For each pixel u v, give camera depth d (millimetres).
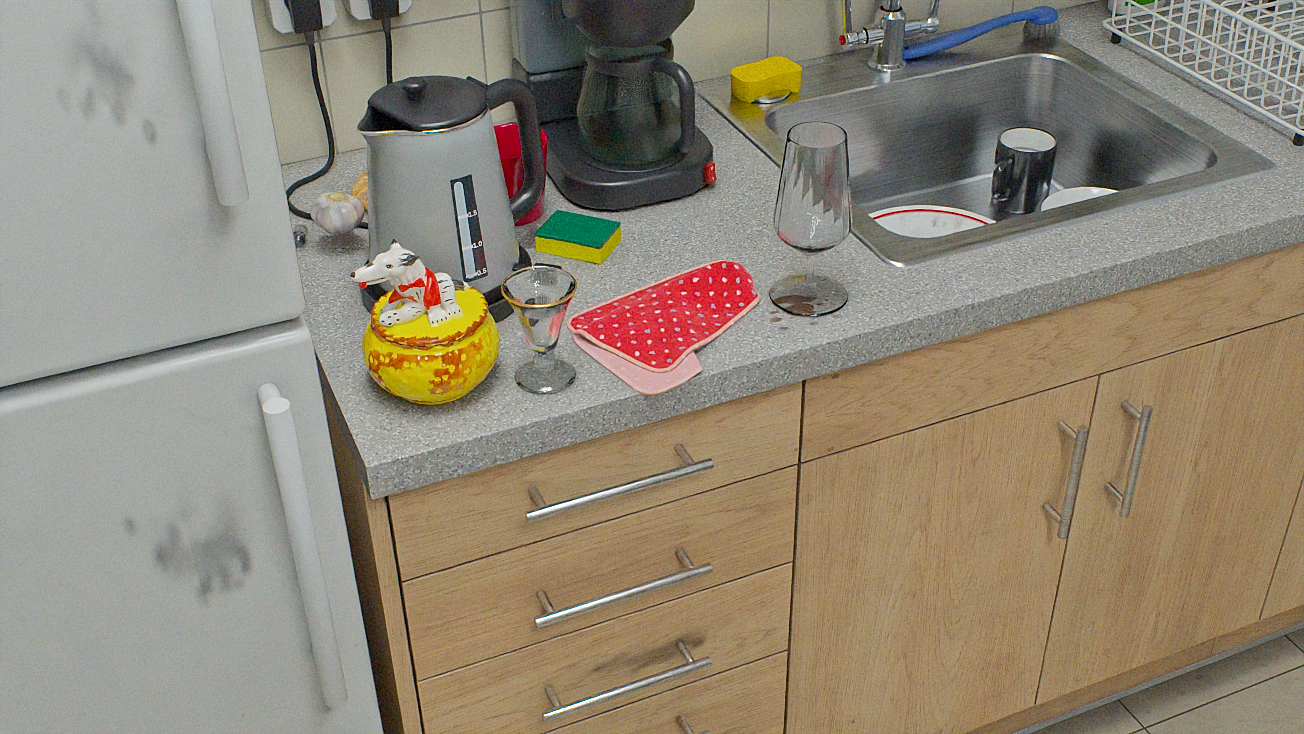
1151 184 1706
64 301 1095
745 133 1833
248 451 1231
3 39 980
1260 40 2048
